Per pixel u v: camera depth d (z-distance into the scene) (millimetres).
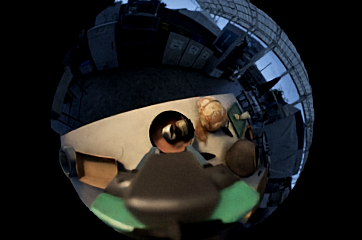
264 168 568
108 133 163
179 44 1033
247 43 954
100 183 79
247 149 219
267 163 863
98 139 138
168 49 1066
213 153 307
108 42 422
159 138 208
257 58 3810
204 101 326
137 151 189
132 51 874
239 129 507
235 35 898
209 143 319
